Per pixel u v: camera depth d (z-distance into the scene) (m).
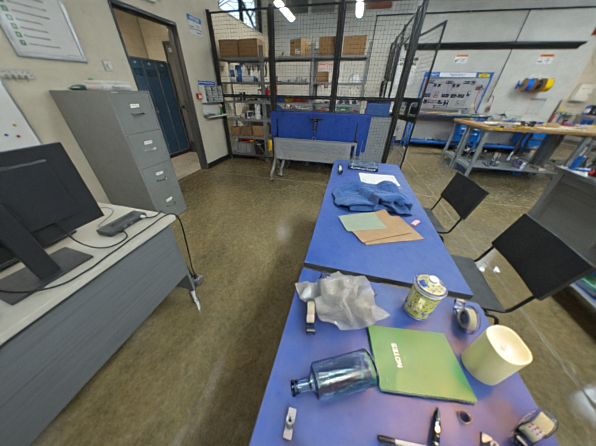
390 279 0.725
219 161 4.268
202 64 3.388
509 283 1.649
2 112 1.493
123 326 0.927
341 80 5.803
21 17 1.510
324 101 3.735
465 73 4.967
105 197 2.278
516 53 4.669
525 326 1.339
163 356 1.158
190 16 3.001
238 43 3.481
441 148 5.815
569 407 0.985
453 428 0.400
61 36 1.735
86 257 0.789
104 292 0.824
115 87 1.708
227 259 1.838
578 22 4.197
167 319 1.346
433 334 0.547
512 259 1.032
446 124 5.741
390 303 0.641
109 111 1.643
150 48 4.006
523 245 1.003
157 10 2.514
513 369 0.412
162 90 4.044
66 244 0.871
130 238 0.903
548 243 0.901
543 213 1.710
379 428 0.399
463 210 1.416
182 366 1.117
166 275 1.134
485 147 5.789
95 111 1.677
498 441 0.384
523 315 1.407
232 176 3.622
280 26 5.513
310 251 0.845
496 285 1.630
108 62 2.093
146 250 0.987
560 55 4.508
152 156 2.023
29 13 1.544
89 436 0.879
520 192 3.234
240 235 2.147
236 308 1.425
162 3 2.560
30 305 0.622
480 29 4.617
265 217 2.461
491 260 1.879
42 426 0.685
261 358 1.159
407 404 0.431
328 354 0.513
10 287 0.663
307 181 3.475
